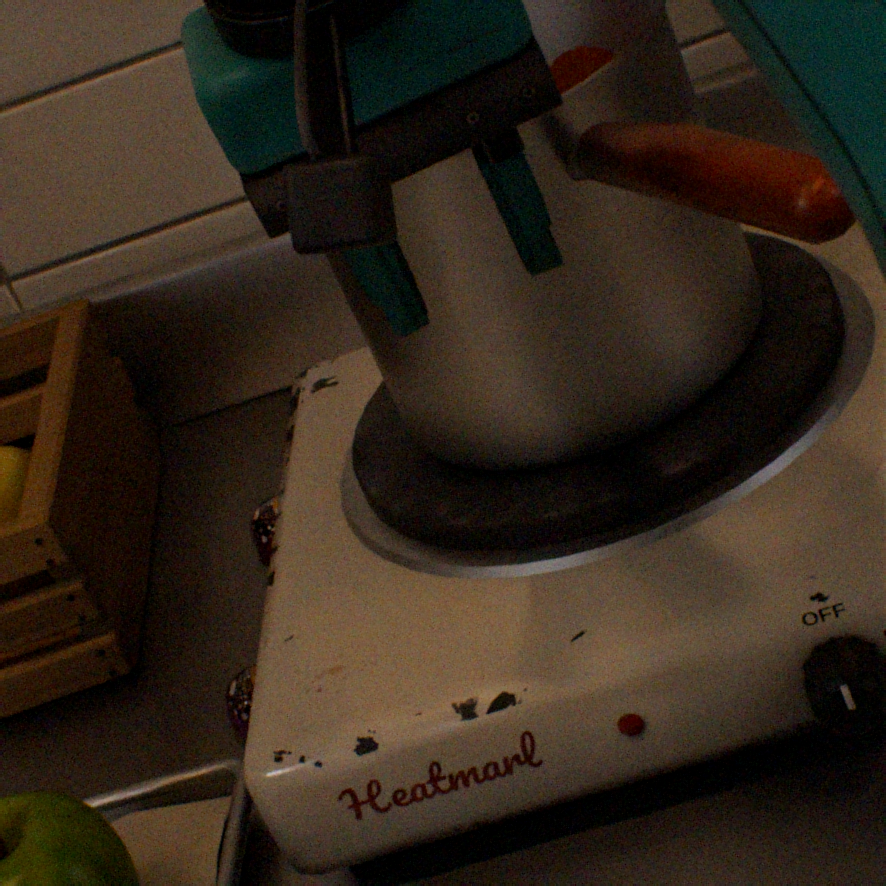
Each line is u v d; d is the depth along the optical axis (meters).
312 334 1.178
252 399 1.199
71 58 1.139
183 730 0.989
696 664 0.804
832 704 0.784
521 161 0.758
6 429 1.173
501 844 0.860
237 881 0.868
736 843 0.818
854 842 0.798
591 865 0.835
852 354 0.895
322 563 0.917
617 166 0.766
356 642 0.866
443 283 0.841
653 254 0.848
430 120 0.737
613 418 0.865
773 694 0.810
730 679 0.807
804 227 0.673
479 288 0.839
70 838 0.841
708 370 0.875
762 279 0.939
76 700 1.036
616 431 0.868
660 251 0.850
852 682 0.781
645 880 0.819
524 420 0.867
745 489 0.853
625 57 0.820
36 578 1.057
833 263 0.960
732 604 0.806
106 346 1.150
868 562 0.797
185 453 1.179
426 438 0.902
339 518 0.939
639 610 0.821
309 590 0.905
